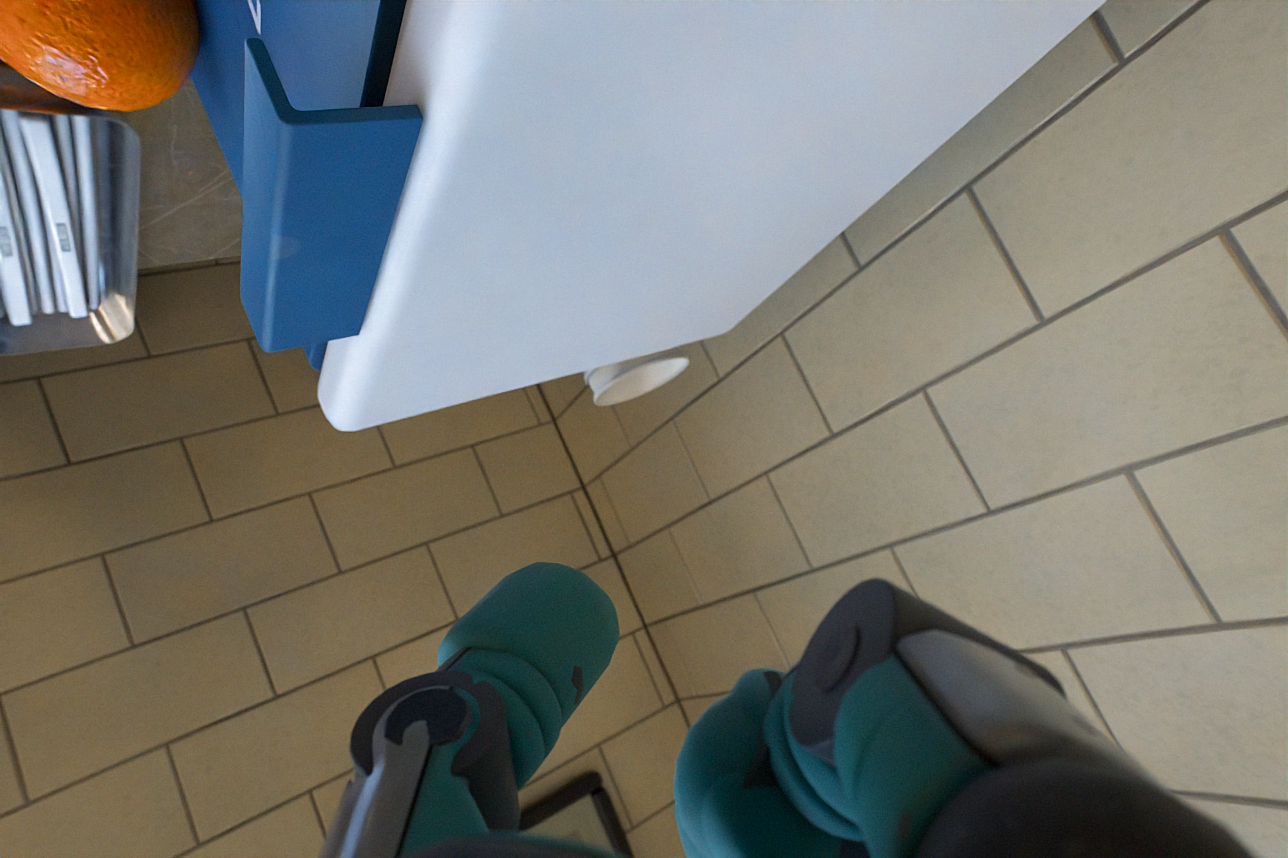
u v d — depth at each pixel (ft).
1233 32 1.317
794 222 1.235
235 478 2.942
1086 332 1.596
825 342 2.141
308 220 0.736
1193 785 1.702
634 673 3.330
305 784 2.720
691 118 0.821
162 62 1.113
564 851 0.204
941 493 1.981
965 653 0.273
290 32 0.876
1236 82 1.325
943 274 1.808
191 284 3.107
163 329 3.011
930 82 0.979
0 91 1.292
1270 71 1.296
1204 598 1.574
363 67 0.742
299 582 2.915
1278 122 1.301
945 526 2.006
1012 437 1.786
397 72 0.685
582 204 0.893
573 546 3.404
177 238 1.862
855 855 0.362
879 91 0.944
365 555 3.040
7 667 2.510
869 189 1.239
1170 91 1.387
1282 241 1.329
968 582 1.995
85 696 2.558
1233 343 1.412
